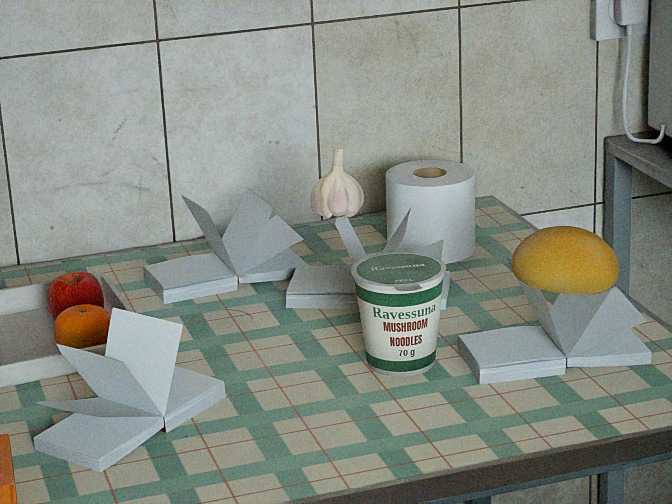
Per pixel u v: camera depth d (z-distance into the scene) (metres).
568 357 1.591
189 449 1.478
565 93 2.130
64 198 1.961
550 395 1.552
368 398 1.563
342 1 1.990
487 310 1.760
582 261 1.519
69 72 1.911
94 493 1.406
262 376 1.622
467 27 2.054
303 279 1.816
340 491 1.390
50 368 1.628
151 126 1.966
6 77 1.890
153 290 1.857
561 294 1.655
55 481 1.430
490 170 2.133
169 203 2.006
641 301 2.279
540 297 1.578
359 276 1.586
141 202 1.994
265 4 1.959
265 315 1.774
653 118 2.125
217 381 1.570
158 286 1.833
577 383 1.575
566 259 1.517
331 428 1.505
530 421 1.501
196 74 1.962
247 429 1.511
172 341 1.506
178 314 1.787
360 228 2.032
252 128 2.008
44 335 1.736
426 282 1.563
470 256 1.920
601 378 1.583
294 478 1.416
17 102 1.904
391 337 1.587
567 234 1.533
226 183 2.021
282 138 2.025
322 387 1.591
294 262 1.887
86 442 1.467
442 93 2.074
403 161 2.089
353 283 1.799
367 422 1.514
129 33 1.919
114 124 1.950
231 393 1.587
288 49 1.988
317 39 1.996
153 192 1.995
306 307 1.787
